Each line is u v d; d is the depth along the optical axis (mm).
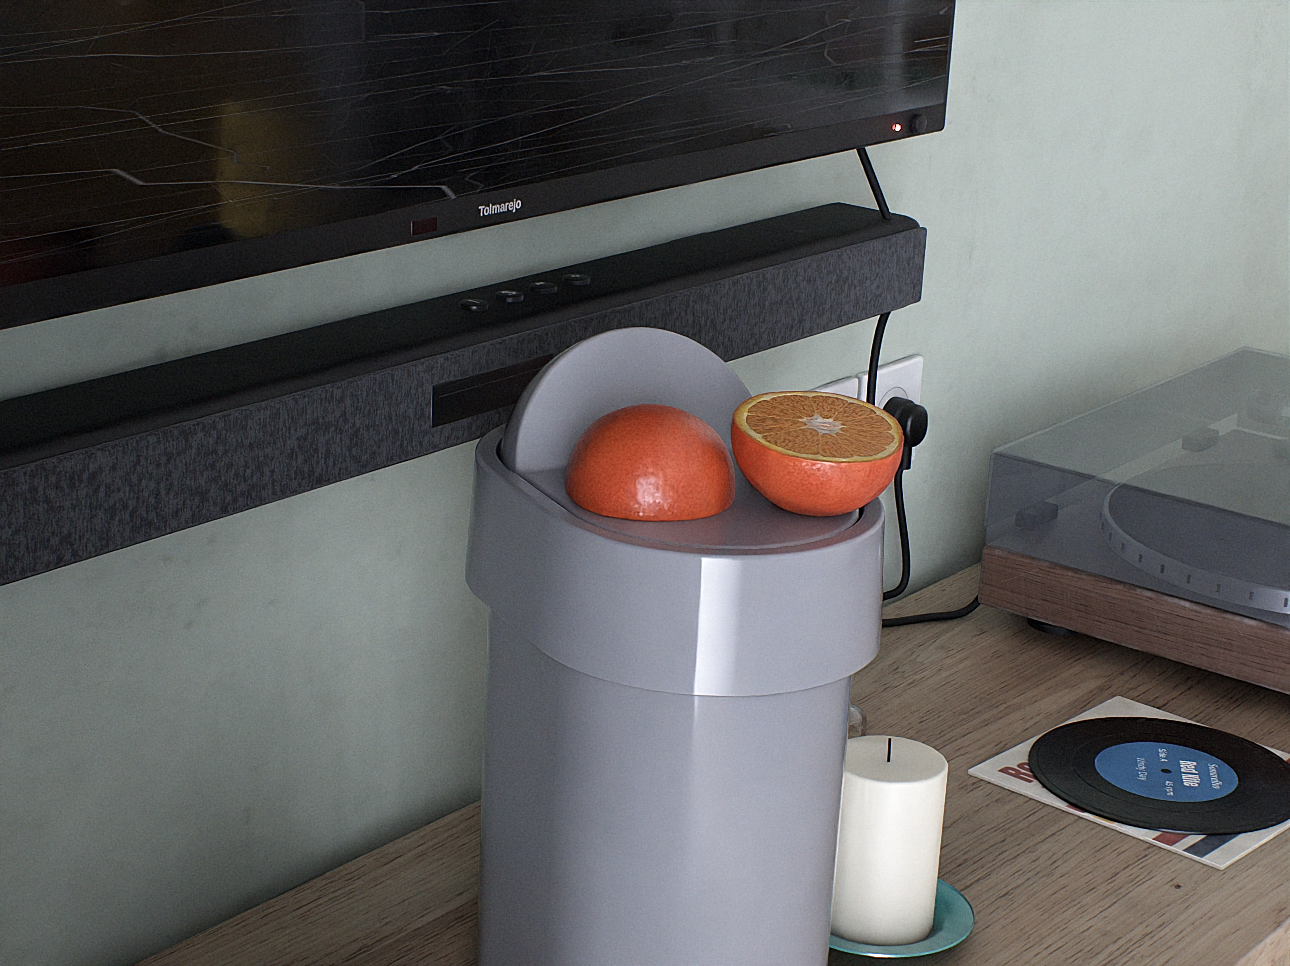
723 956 1149
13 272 1092
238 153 1183
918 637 1825
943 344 1931
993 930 1403
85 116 1105
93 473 1134
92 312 1238
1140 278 2184
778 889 1150
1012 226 1976
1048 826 1535
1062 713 1704
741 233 1604
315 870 1473
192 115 1155
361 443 1275
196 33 1145
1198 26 2161
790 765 1131
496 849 1234
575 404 1192
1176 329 2268
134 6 1112
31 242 1097
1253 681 1726
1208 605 1741
